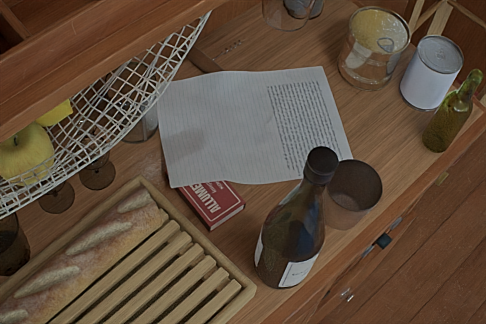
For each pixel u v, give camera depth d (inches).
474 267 72.34
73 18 18.02
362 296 69.42
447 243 73.75
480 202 77.16
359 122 39.37
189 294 32.20
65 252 29.91
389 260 72.00
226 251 34.10
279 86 40.24
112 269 32.51
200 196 34.74
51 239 33.48
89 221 32.86
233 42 41.87
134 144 37.09
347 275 50.87
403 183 37.33
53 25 17.80
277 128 38.54
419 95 39.01
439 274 71.53
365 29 38.19
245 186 36.29
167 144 37.01
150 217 31.46
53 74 19.04
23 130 24.12
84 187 35.32
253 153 37.46
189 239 32.70
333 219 34.27
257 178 36.56
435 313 68.94
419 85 38.37
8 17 17.89
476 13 65.29
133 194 31.80
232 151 37.34
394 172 37.67
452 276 71.52
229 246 34.27
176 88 39.44
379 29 38.32
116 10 19.22
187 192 34.80
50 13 20.35
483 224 75.52
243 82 39.93
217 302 31.03
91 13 18.43
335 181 34.98
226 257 32.53
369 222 35.77
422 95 38.86
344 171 34.51
